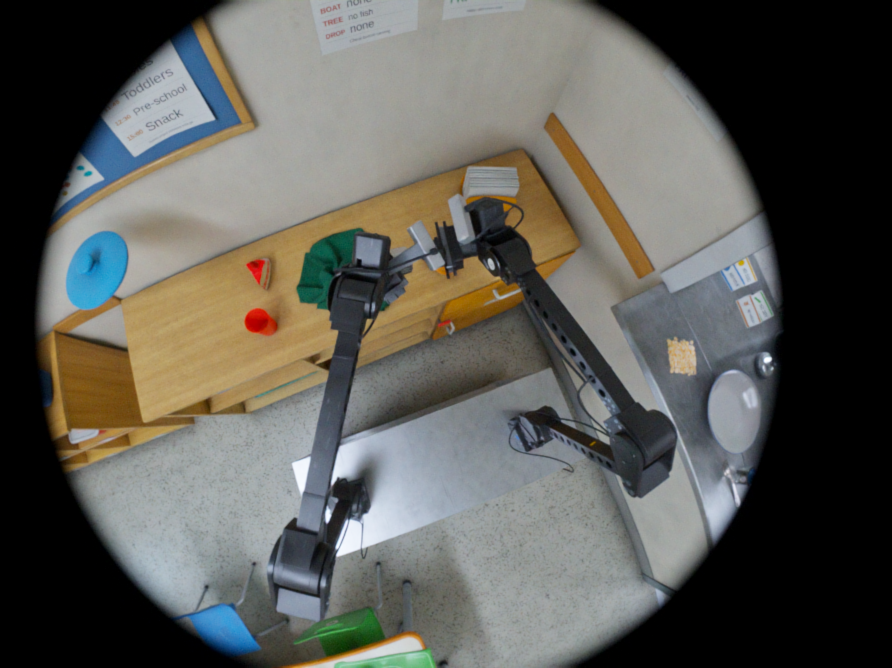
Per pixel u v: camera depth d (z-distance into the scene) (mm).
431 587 1479
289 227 1084
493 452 983
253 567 1452
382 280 510
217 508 1545
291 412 1664
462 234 587
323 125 763
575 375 1576
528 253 621
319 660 986
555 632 1419
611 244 1038
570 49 788
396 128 866
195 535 1509
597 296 1209
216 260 1038
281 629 1412
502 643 1410
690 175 683
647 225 871
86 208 627
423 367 1726
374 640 1179
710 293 871
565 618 1436
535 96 934
